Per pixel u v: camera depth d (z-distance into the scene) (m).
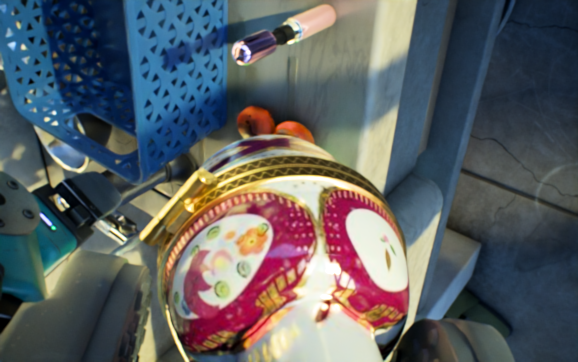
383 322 0.089
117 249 0.538
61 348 0.064
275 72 0.513
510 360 0.082
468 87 0.959
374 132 0.493
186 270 0.087
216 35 0.516
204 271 0.084
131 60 0.440
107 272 0.077
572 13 1.116
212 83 0.539
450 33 0.936
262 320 0.082
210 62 0.523
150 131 0.491
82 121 0.641
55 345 0.064
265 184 0.089
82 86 0.644
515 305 1.514
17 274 0.271
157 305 1.192
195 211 0.090
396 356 0.100
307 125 0.518
